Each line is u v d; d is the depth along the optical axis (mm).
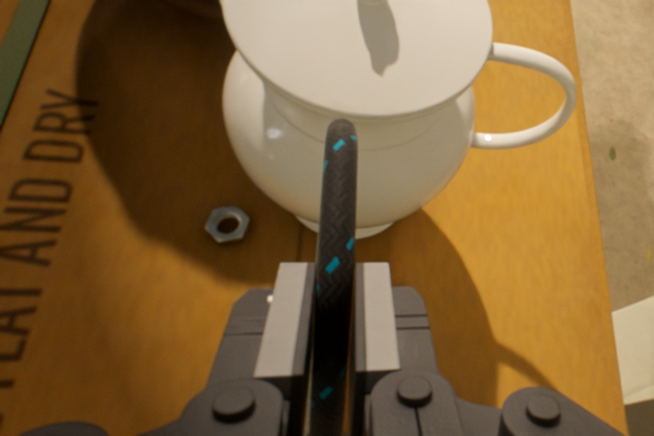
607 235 1131
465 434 78
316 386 117
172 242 380
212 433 72
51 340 336
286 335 93
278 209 412
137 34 435
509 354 420
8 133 376
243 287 382
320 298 111
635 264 1122
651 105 1324
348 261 114
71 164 381
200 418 74
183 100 424
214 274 380
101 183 381
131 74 420
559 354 432
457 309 422
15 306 338
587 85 1287
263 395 79
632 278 1106
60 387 328
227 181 409
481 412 90
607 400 429
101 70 414
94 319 347
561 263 467
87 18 427
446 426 79
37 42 408
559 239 476
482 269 442
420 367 97
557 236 476
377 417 79
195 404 76
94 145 390
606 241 1124
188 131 415
